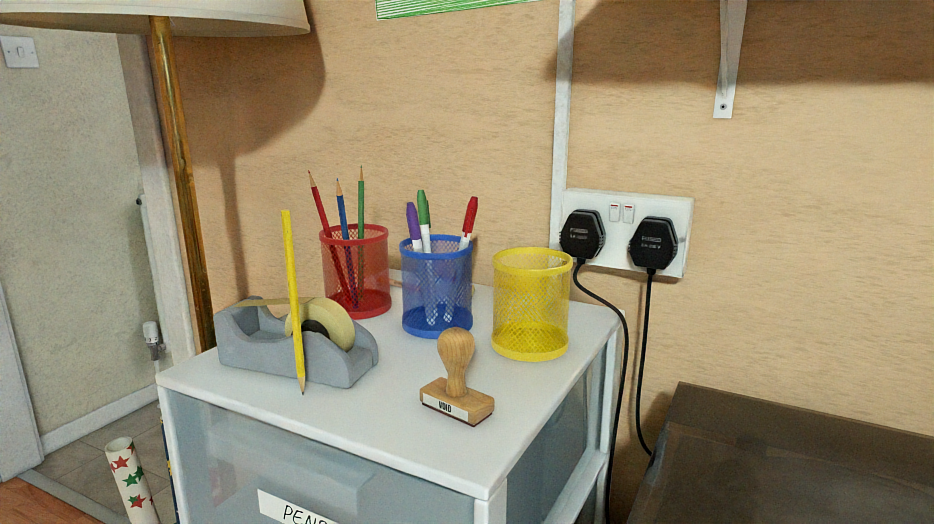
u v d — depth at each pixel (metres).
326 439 0.484
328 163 0.920
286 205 0.987
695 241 0.691
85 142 1.965
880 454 0.661
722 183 0.661
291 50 0.895
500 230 0.809
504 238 0.809
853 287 0.629
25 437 1.894
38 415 1.962
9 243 1.818
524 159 0.764
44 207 1.886
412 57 0.802
